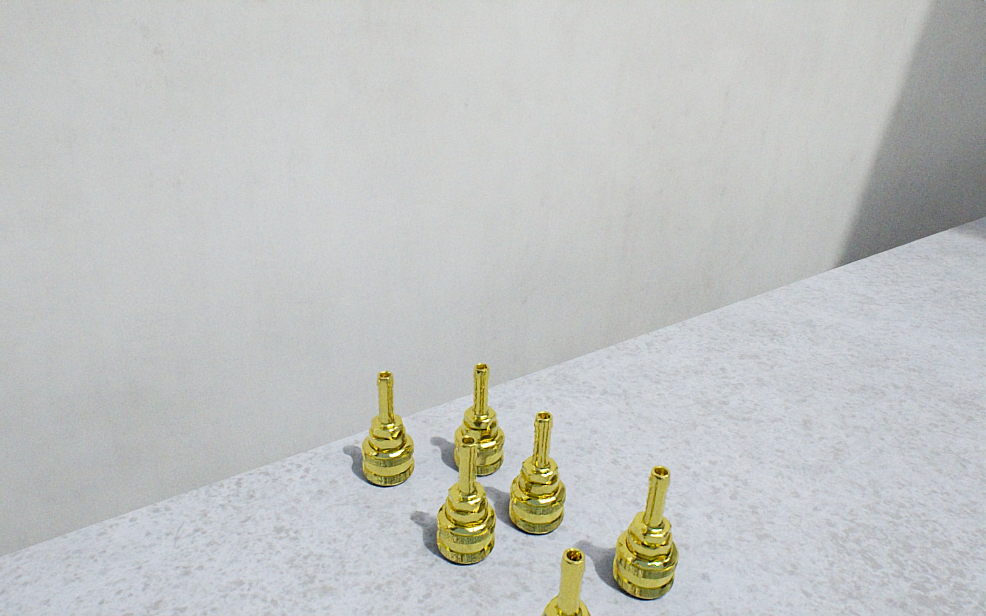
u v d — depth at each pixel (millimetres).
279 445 655
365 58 557
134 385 558
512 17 613
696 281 905
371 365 676
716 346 646
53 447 542
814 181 961
